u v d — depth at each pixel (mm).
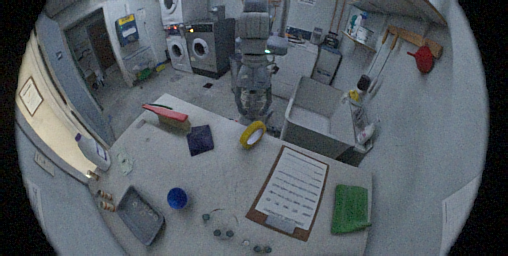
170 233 275
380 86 575
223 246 278
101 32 1875
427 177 134
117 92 2169
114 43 1432
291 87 1954
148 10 1755
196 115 624
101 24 1707
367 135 545
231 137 554
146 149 470
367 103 714
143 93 2134
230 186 418
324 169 465
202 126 547
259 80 319
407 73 322
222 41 2087
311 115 1184
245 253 267
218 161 477
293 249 274
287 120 720
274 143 546
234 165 472
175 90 2202
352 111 790
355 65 1038
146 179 384
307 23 1771
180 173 427
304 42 1564
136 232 224
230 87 2306
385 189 322
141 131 529
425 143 185
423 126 210
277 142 550
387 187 315
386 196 297
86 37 1328
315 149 776
